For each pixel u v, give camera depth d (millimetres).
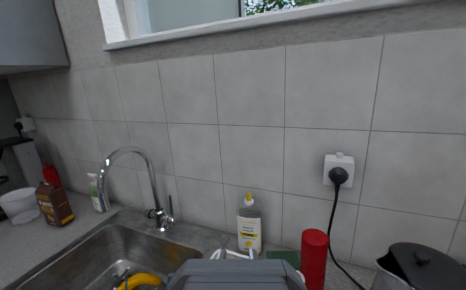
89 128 938
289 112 565
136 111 789
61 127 1026
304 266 466
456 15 389
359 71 474
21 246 786
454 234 496
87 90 865
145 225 856
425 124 455
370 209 557
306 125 557
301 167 599
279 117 580
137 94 761
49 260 711
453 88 418
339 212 594
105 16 741
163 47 667
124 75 759
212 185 751
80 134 979
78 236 820
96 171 1020
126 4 794
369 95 480
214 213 789
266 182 659
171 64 666
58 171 1173
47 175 1041
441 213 494
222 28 550
